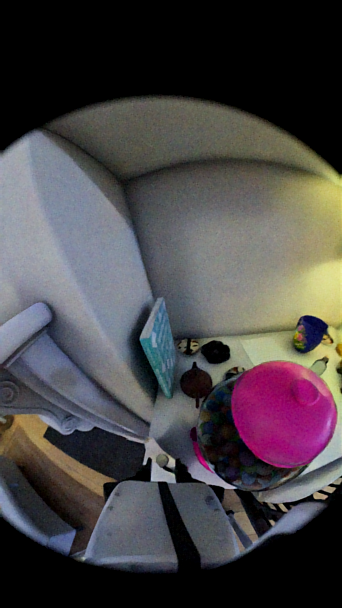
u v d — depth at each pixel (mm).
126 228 232
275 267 273
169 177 186
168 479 172
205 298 391
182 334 511
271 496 98
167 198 224
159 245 309
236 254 284
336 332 279
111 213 172
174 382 369
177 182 193
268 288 319
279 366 69
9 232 72
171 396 318
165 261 337
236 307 389
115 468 651
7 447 689
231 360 376
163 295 411
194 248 299
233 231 247
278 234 213
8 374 140
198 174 170
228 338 461
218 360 363
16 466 455
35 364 153
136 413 430
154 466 198
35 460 648
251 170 127
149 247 316
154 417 294
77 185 89
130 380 233
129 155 111
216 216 233
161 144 92
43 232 77
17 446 733
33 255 93
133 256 266
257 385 67
